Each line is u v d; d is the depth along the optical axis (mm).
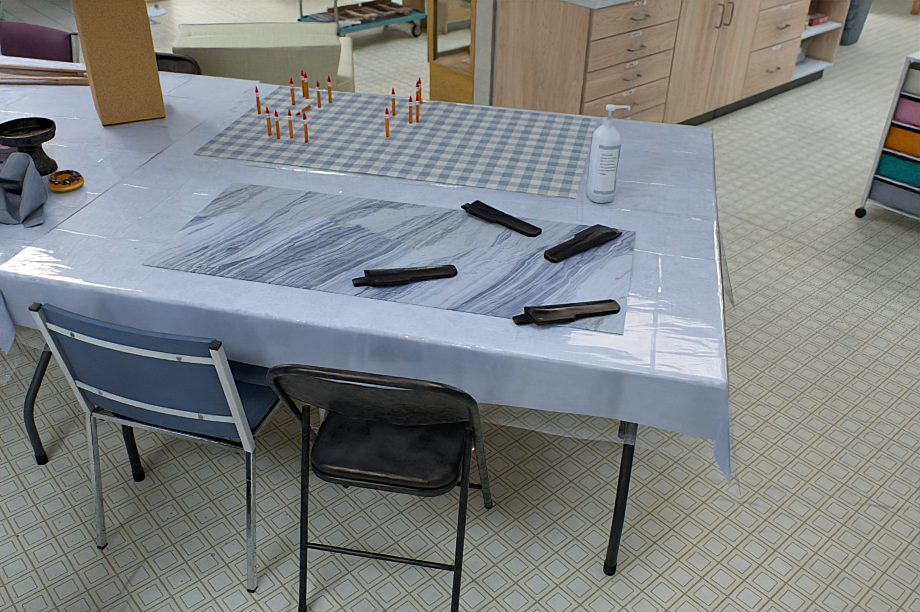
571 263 2092
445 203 2375
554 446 2613
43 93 3092
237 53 3454
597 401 1791
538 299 1946
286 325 1881
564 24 4010
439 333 1827
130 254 2094
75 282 1976
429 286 1985
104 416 2072
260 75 3547
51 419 2673
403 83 5595
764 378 2930
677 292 1992
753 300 3365
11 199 2248
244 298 1932
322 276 2014
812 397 2846
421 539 2287
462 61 4800
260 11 7154
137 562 2202
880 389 2891
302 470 1946
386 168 2561
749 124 5067
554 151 2702
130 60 2747
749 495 2452
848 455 2605
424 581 2169
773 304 3343
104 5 2632
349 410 1758
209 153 2636
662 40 4315
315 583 2157
